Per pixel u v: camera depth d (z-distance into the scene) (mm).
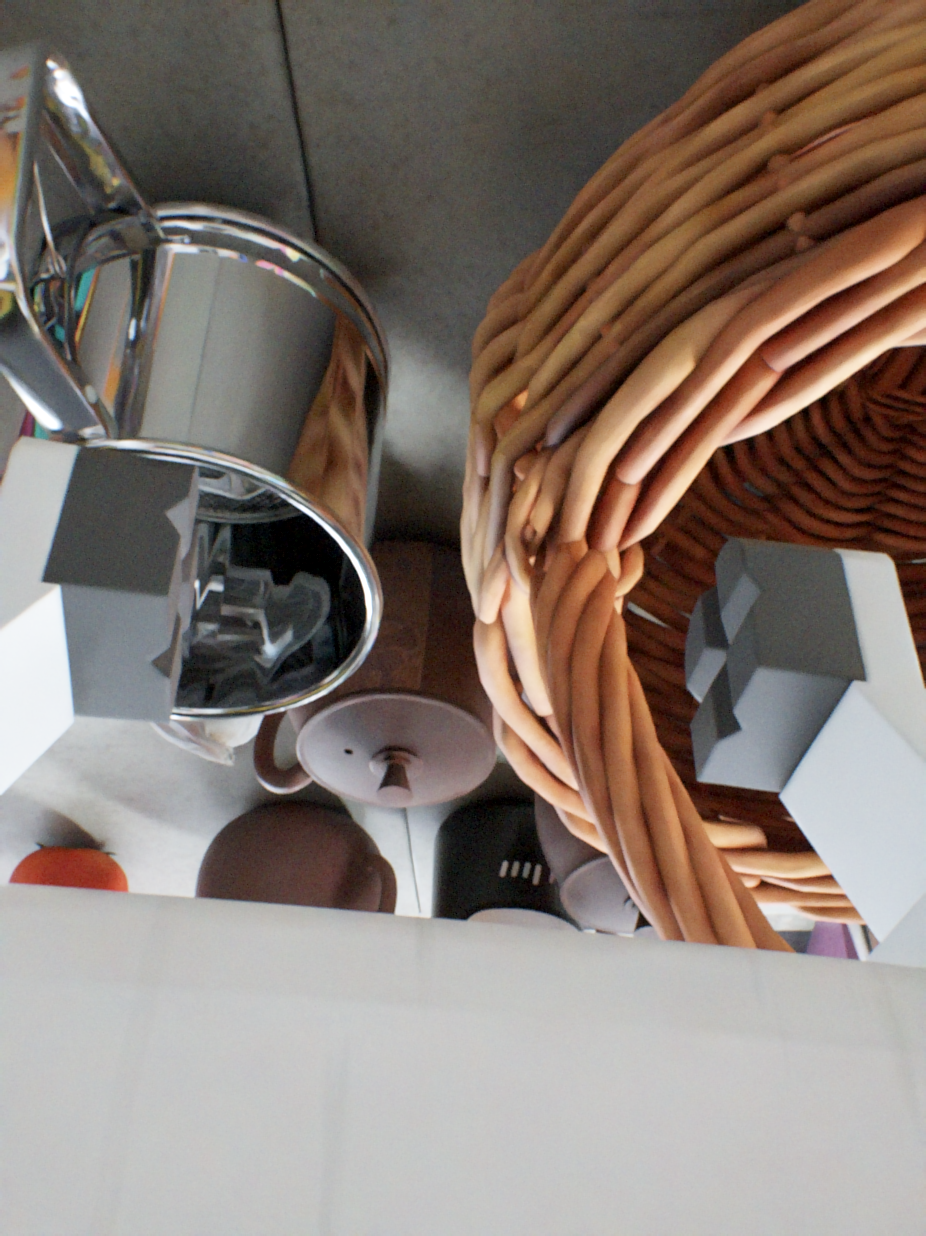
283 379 349
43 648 108
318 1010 79
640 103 378
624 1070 80
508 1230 74
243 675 403
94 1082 74
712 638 129
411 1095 77
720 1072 81
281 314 362
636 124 382
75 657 113
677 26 362
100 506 111
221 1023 77
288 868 614
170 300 353
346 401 367
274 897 609
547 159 390
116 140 388
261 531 439
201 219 374
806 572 122
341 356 374
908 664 117
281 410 343
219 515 440
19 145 302
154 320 348
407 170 393
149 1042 76
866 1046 84
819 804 123
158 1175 72
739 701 118
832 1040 84
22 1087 74
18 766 115
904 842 115
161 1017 77
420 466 482
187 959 80
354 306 391
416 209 403
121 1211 71
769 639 116
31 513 110
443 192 398
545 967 84
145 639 112
